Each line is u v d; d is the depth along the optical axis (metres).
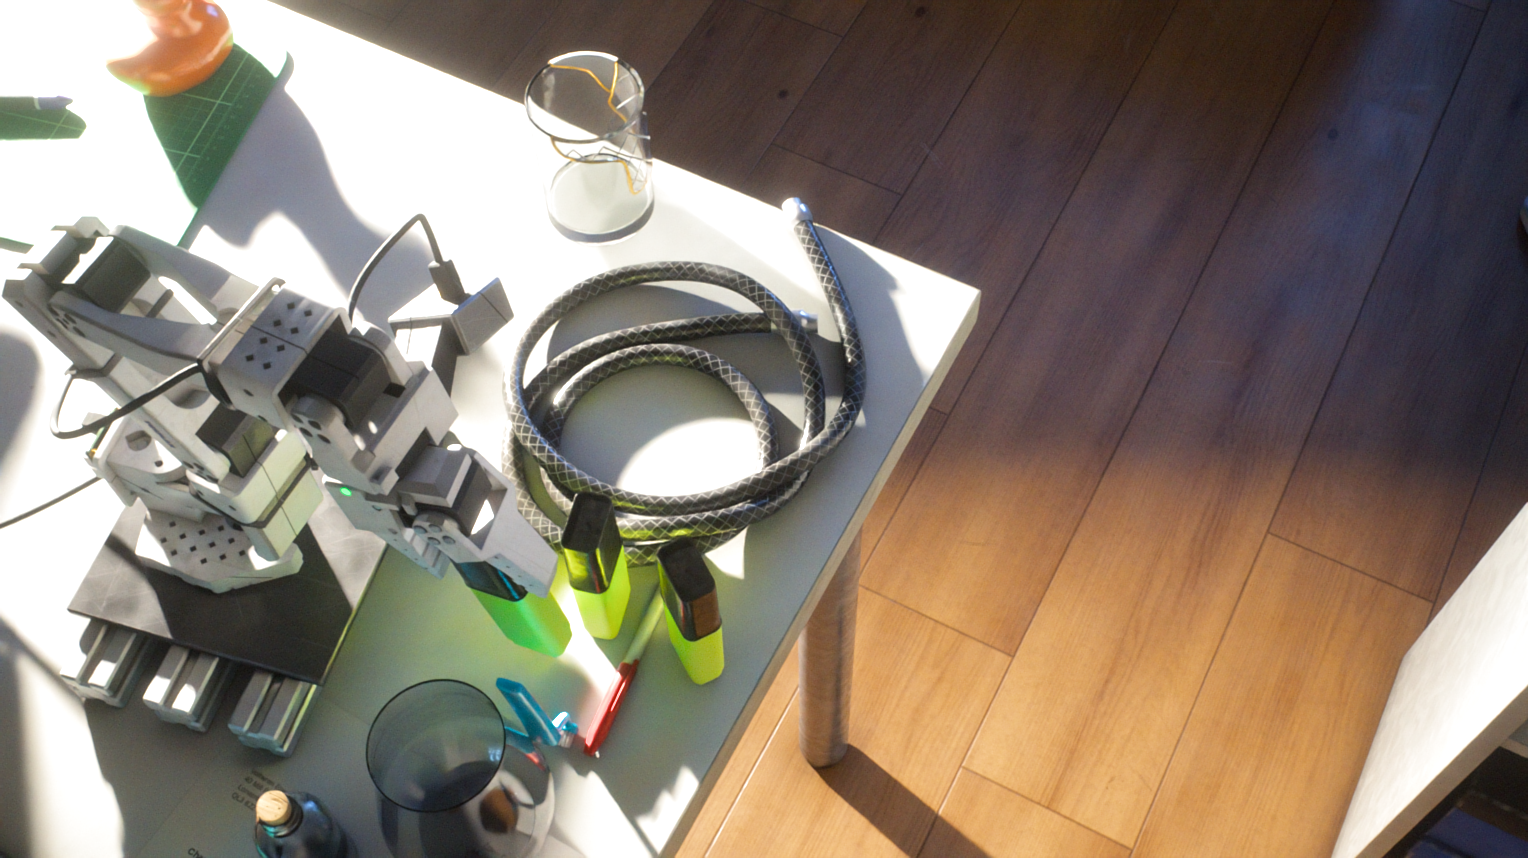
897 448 1.018
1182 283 1.963
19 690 0.934
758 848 1.624
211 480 0.818
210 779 0.903
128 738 0.917
